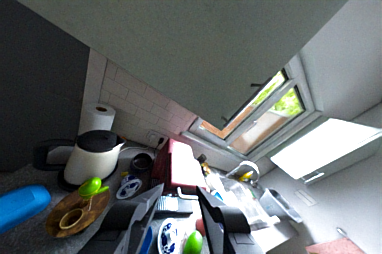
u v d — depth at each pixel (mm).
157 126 602
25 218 224
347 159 773
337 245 766
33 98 486
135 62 173
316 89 703
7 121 521
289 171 879
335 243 775
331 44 521
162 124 600
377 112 915
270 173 1377
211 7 151
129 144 594
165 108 543
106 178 373
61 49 409
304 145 874
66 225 200
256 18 169
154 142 672
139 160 526
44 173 300
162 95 499
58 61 428
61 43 399
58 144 244
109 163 335
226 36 176
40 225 232
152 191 98
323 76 631
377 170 802
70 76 464
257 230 659
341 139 726
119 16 139
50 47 400
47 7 124
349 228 793
